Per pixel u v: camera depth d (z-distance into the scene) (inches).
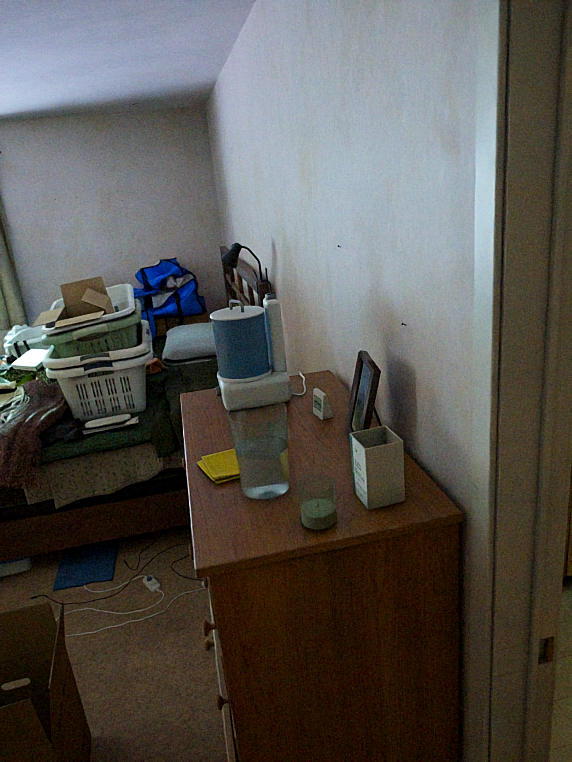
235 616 39.01
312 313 78.57
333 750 44.85
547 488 35.56
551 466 35.75
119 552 120.18
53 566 117.80
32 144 175.84
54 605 106.36
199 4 81.72
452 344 38.51
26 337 158.87
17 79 117.92
